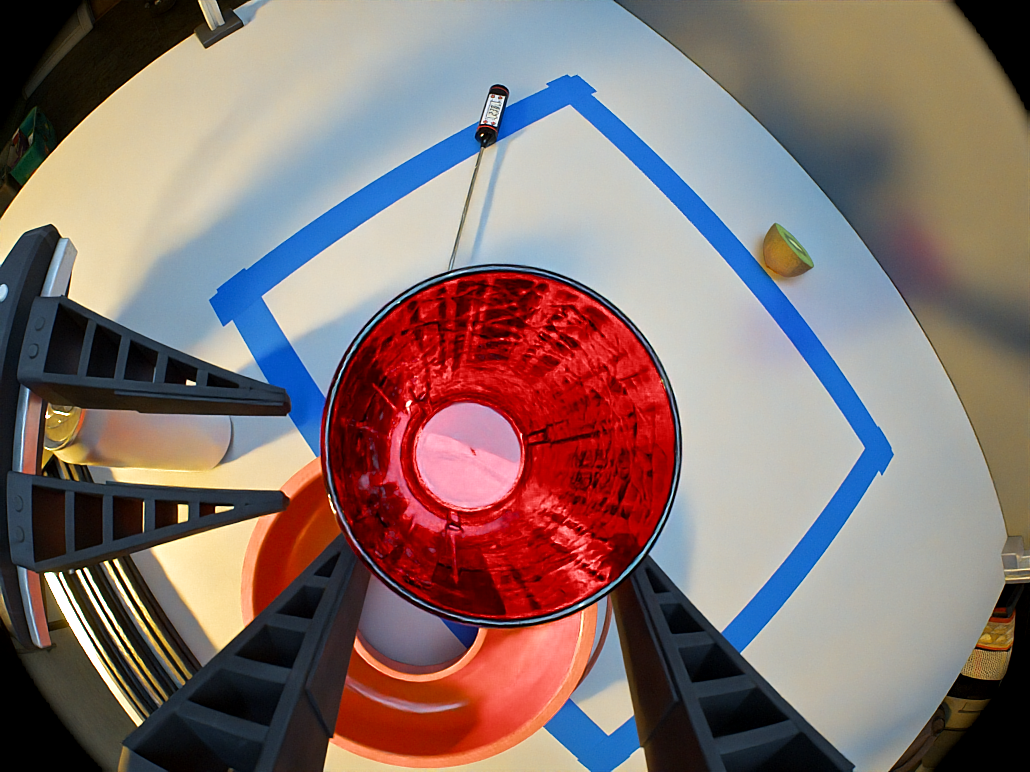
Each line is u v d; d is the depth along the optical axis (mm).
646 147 425
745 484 360
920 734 776
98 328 98
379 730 258
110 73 1265
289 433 328
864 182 393
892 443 388
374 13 436
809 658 330
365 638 301
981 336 349
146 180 359
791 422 377
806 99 387
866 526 364
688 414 367
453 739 260
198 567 295
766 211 427
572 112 424
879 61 282
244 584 249
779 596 341
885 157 350
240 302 345
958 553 371
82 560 77
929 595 356
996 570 375
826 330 404
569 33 456
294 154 381
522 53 439
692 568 339
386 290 361
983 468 402
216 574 296
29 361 81
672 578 336
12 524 66
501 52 436
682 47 467
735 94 459
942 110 255
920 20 203
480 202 388
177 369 115
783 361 389
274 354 339
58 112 1197
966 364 386
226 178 368
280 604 78
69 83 1241
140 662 248
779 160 449
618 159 417
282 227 363
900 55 256
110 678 252
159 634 258
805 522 358
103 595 257
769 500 359
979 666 545
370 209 375
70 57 1288
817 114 388
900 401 400
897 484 378
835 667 329
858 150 374
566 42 451
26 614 63
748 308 397
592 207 400
